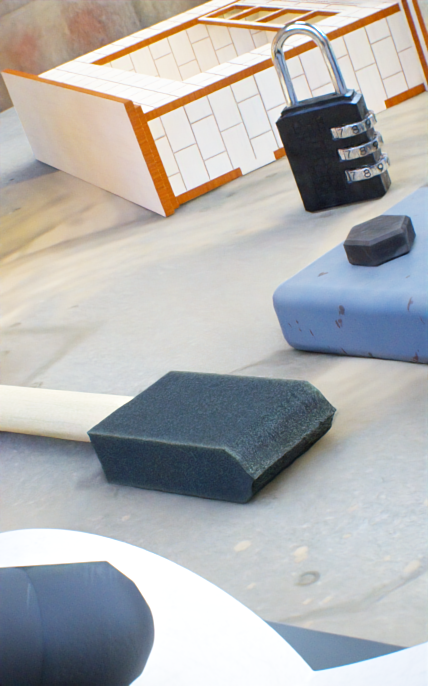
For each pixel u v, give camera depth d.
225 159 0.469
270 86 0.469
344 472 0.278
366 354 0.316
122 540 0.283
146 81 0.498
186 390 0.303
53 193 0.535
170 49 0.579
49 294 0.432
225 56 0.588
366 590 0.240
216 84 0.462
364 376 0.310
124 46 0.575
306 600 0.242
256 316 0.363
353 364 0.318
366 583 0.241
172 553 0.272
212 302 0.382
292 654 0.142
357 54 0.478
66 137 0.531
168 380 0.311
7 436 0.349
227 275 0.396
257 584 0.253
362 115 0.402
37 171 0.578
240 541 0.268
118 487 0.305
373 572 0.244
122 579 0.121
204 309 0.379
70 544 0.146
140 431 0.293
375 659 0.138
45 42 0.760
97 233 0.473
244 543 0.266
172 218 0.460
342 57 0.476
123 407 0.307
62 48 0.767
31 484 0.320
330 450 0.288
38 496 0.314
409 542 0.248
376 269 0.319
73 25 0.770
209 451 0.277
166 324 0.379
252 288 0.381
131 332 0.383
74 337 0.394
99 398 0.318
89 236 0.473
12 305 0.435
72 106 0.504
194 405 0.295
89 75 0.544
